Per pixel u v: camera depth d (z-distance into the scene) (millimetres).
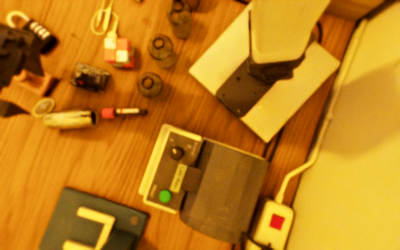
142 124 429
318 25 432
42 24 433
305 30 210
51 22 433
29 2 434
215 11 436
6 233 423
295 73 420
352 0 388
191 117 430
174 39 434
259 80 398
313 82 420
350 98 392
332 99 425
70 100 430
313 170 423
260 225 394
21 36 290
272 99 418
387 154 284
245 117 417
